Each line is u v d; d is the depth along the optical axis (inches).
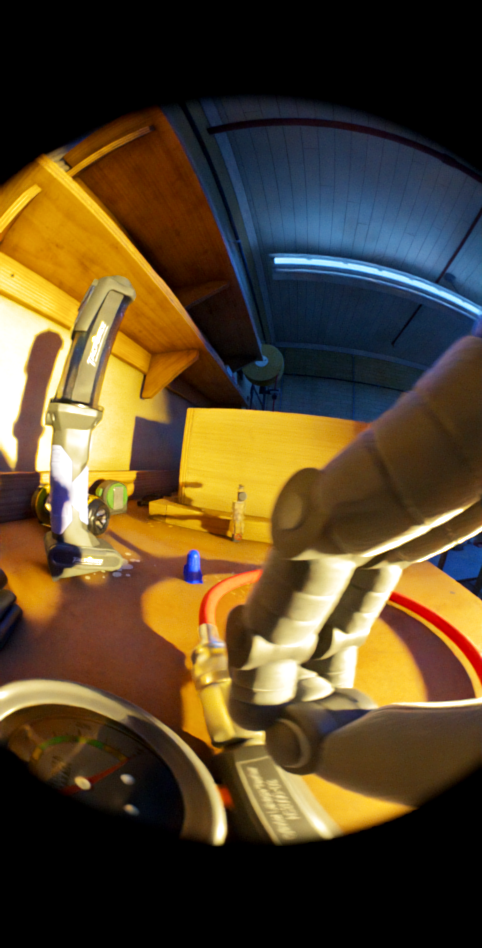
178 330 17.81
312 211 32.76
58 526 6.02
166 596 7.08
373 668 3.74
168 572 8.98
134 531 13.21
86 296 5.23
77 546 6.56
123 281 6.17
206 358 24.26
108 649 3.65
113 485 15.49
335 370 124.64
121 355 18.15
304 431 16.14
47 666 2.02
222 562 11.03
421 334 80.86
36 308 7.22
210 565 10.47
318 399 127.09
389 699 2.45
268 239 49.19
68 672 2.25
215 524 15.54
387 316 78.55
